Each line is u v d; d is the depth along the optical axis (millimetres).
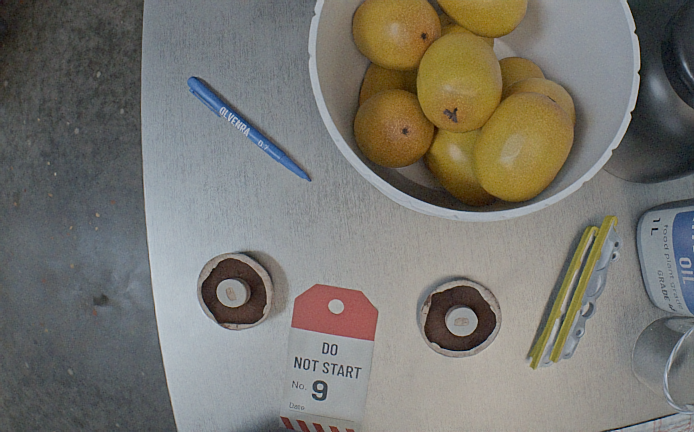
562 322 404
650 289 409
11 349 1069
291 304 413
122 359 1111
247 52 489
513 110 315
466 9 379
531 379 393
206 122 465
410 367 397
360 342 402
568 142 311
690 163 369
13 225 1212
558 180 340
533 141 303
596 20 370
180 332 397
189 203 439
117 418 1040
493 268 429
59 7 1453
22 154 1289
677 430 364
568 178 323
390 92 369
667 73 361
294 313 409
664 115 360
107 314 1154
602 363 398
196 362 388
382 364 397
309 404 379
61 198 1256
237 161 454
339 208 444
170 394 374
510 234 440
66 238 1217
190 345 393
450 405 385
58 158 1294
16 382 1028
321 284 420
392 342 405
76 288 1170
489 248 435
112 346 1122
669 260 373
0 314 1105
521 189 306
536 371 396
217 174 449
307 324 406
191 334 397
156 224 430
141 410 1060
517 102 319
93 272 1192
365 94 426
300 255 428
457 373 396
